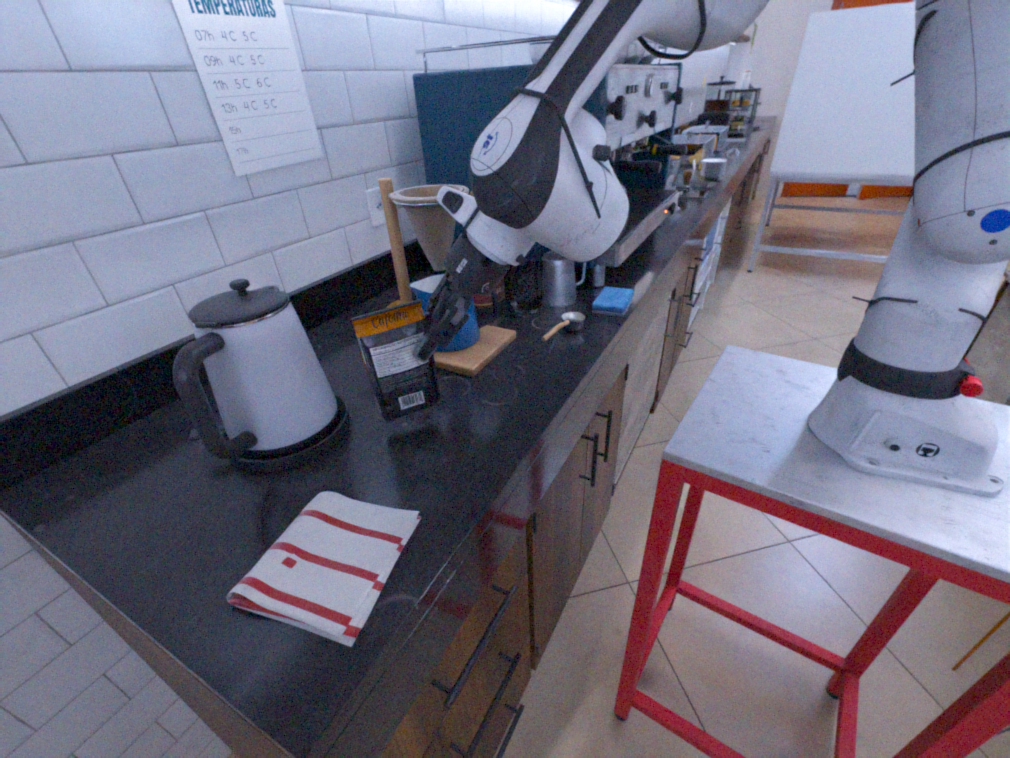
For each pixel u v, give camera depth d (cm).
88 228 66.9
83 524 57.7
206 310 56.5
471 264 55.7
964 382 55.3
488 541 59.5
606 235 46.8
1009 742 108.6
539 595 101.2
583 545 131.8
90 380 70.2
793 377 81.3
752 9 40.2
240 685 40.9
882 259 325.3
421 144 114.1
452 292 58.7
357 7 96.8
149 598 48.6
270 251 92.5
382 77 106.7
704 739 100.8
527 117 38.3
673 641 131.8
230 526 56.3
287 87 87.4
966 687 118.6
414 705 58.7
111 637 83.0
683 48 43.5
